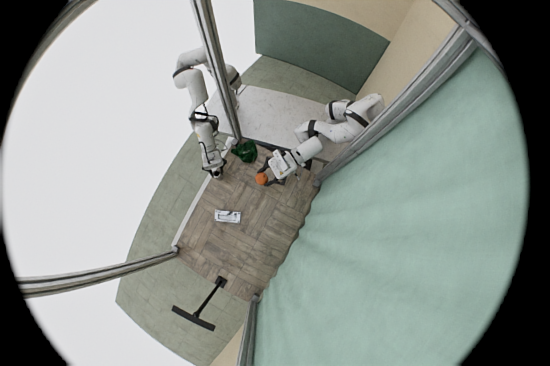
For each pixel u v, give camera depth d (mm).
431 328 51
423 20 310
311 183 955
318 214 703
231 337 1391
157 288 1513
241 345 401
